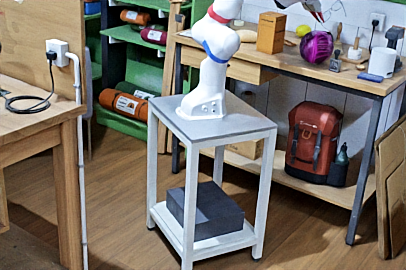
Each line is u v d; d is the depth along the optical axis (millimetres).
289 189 3295
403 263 2716
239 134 2288
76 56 1884
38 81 2057
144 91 3856
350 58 2749
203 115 2377
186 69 3775
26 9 1965
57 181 2066
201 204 2621
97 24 4141
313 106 2841
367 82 2485
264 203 2519
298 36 3134
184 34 3000
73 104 1947
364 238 2888
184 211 2362
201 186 2771
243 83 3569
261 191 2498
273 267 2627
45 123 1830
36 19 1951
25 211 2915
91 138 3743
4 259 2246
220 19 2293
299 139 2883
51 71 1913
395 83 2512
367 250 2795
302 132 2867
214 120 2369
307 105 2848
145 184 3243
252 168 3064
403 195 2837
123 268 2552
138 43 3572
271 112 3517
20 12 1990
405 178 2853
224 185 3290
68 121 1956
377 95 2478
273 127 2358
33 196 3051
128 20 3683
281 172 3043
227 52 2232
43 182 3191
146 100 3727
